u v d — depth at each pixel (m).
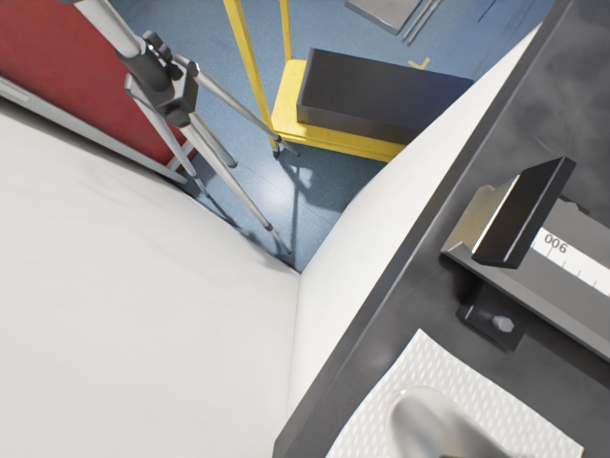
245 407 0.143
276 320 0.304
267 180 0.954
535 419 0.109
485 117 0.149
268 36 1.043
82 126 0.499
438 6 1.059
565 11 0.141
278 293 0.431
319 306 0.265
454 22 1.048
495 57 1.024
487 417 0.110
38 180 0.242
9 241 0.145
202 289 0.251
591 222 0.093
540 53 0.137
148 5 1.067
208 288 0.263
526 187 0.087
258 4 1.065
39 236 0.166
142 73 0.217
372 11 1.054
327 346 0.167
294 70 0.777
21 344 0.098
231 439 0.119
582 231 0.092
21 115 0.431
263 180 0.954
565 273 0.090
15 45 0.379
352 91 0.656
